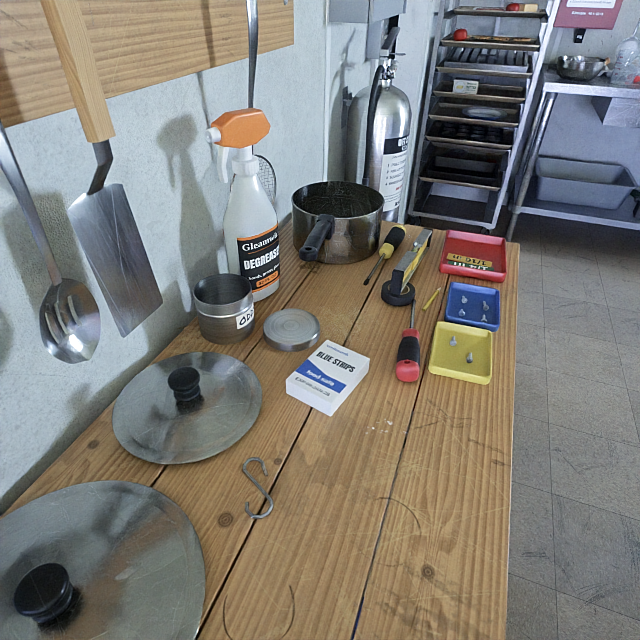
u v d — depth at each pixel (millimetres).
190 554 421
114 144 515
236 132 599
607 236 2843
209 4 584
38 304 469
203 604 397
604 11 2372
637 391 1780
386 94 1155
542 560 1260
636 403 1730
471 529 454
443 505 475
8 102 373
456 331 700
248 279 723
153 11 498
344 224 807
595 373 1858
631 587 1207
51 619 361
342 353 623
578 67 2128
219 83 679
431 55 2461
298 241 876
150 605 379
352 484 493
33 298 461
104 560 401
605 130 2747
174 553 419
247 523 456
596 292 2336
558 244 2749
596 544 1298
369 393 600
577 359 1925
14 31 364
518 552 1277
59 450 544
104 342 574
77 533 421
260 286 742
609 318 2159
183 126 623
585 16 2411
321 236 706
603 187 2492
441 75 2889
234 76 712
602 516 1365
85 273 518
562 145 2875
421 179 2604
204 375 589
